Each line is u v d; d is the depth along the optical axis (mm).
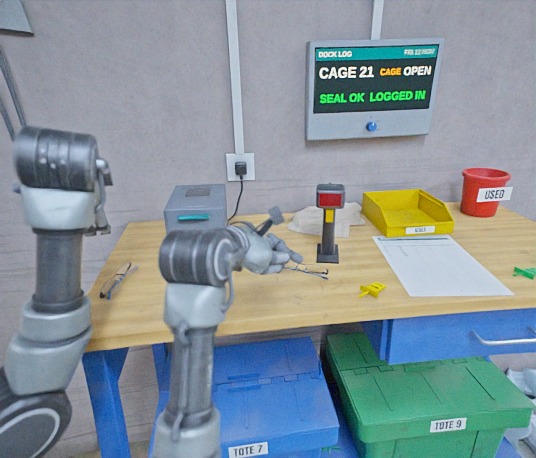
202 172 1161
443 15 1094
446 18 1099
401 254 967
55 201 469
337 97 1089
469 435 1158
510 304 804
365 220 1178
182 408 448
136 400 1459
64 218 469
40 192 466
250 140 1145
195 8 998
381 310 764
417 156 1245
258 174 1189
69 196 475
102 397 768
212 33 1025
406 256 958
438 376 1197
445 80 1164
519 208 1378
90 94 1039
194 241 453
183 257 449
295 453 1079
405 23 1086
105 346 702
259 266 571
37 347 503
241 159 1154
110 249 1215
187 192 981
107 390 764
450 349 872
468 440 1168
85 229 506
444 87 1172
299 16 1039
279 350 1298
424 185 1289
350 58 1055
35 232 476
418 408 1091
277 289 822
